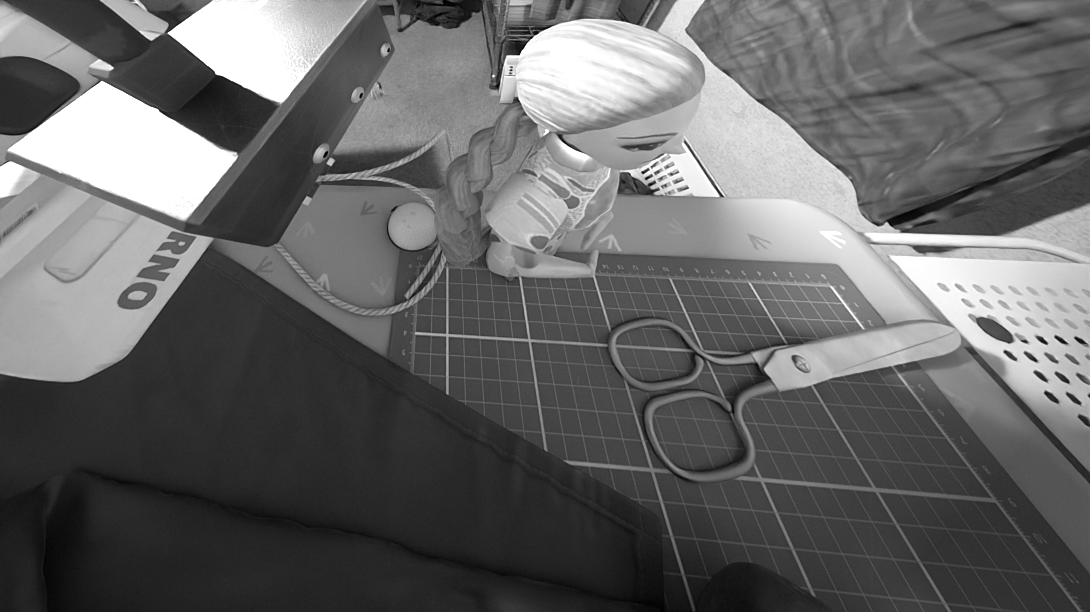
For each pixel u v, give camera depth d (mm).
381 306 239
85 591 155
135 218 147
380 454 184
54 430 198
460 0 1660
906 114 435
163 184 56
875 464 175
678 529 162
